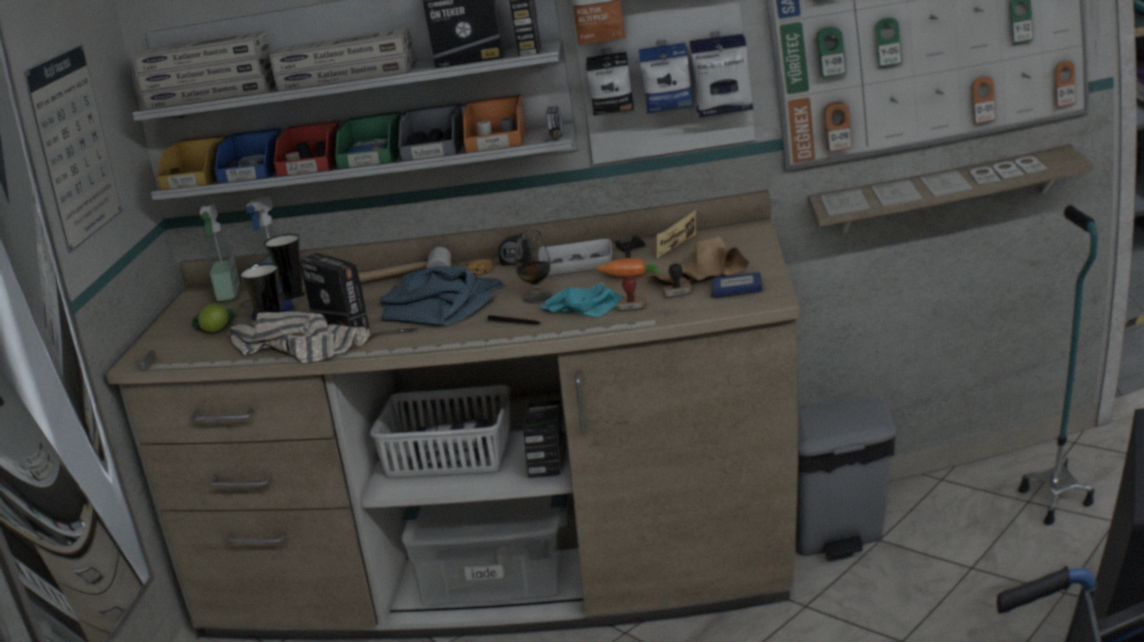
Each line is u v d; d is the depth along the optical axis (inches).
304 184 115.78
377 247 114.90
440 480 100.52
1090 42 92.24
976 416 101.81
